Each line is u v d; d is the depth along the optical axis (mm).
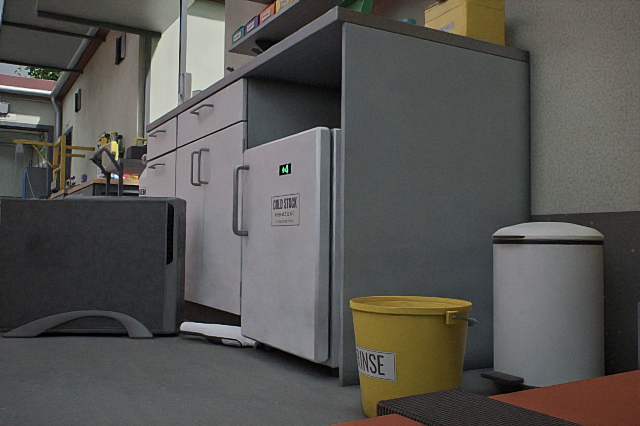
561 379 1317
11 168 15840
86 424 1114
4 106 10531
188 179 2416
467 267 1631
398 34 1544
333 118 2121
